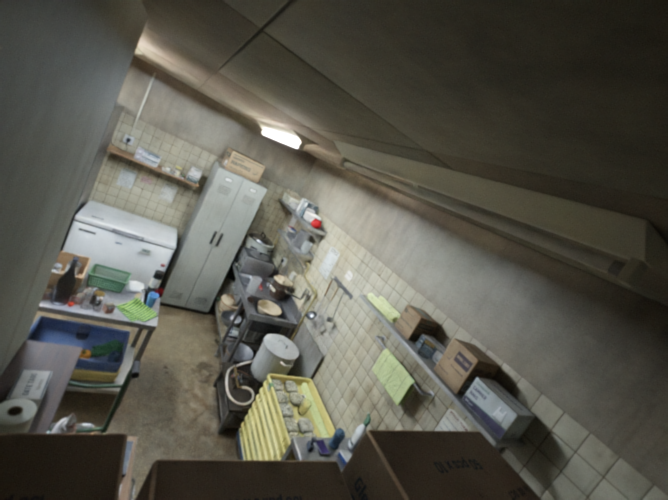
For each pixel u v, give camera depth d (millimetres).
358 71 515
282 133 2473
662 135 286
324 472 455
